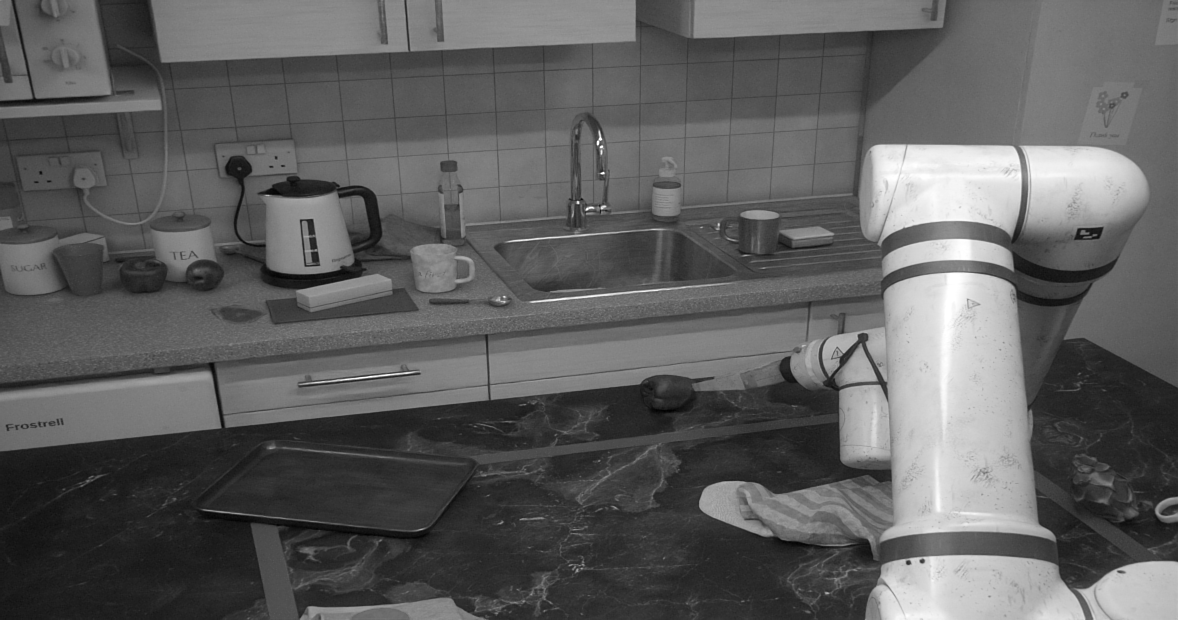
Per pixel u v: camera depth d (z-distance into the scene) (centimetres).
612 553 182.3
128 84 238.3
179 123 265.2
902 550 127.8
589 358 251.7
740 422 222.7
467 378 246.3
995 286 139.1
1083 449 212.7
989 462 129.5
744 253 274.4
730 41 289.8
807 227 292.3
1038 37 245.9
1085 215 144.1
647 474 204.7
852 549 183.2
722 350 259.3
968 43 265.8
